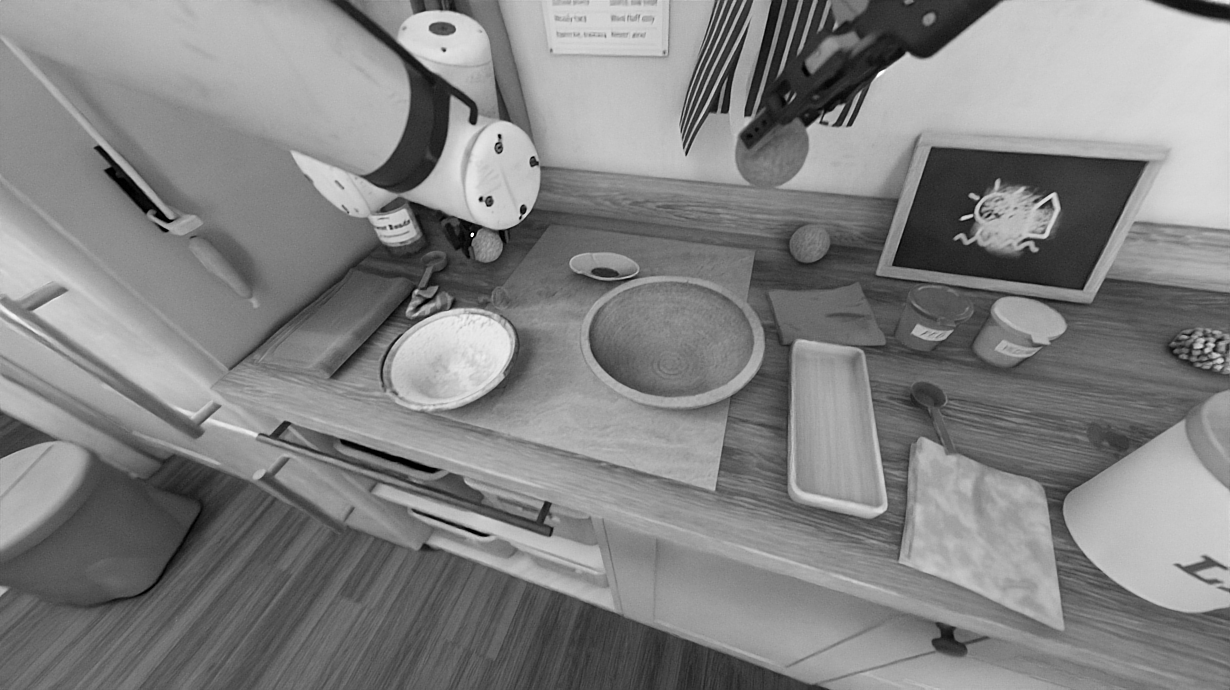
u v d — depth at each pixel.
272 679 1.117
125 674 1.141
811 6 0.569
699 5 0.614
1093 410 0.521
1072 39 0.526
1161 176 0.593
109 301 0.542
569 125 0.803
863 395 0.530
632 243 0.821
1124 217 0.596
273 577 1.291
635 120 0.759
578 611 1.187
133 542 1.239
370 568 1.294
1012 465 0.479
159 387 0.764
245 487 1.503
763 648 0.843
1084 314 0.633
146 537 1.270
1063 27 0.521
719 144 0.744
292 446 0.627
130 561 1.237
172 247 0.568
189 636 1.195
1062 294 0.645
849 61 0.287
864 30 0.275
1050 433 0.503
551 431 0.538
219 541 1.376
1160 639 0.365
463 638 1.157
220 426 0.847
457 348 0.621
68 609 1.260
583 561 0.813
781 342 0.618
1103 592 0.391
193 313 0.604
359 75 0.272
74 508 1.100
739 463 0.498
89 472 1.147
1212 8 0.212
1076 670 0.454
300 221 0.723
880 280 0.710
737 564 0.530
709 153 0.760
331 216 0.775
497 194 0.393
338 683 1.104
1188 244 0.623
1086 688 0.472
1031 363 0.575
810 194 0.742
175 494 1.394
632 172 0.832
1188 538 0.336
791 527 0.445
